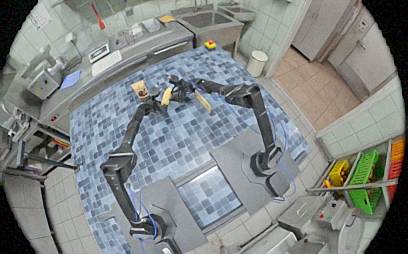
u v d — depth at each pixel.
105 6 0.728
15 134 0.531
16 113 0.471
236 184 0.576
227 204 0.579
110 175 0.295
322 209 0.711
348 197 0.643
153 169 0.650
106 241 0.467
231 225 1.125
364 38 1.042
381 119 0.520
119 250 0.454
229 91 0.442
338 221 0.463
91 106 0.819
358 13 0.849
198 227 0.498
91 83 0.829
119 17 0.909
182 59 0.978
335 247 0.362
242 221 1.137
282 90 1.800
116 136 0.722
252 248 0.876
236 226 1.118
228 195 0.597
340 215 0.481
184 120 0.760
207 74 0.904
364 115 0.709
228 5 1.334
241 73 0.913
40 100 0.740
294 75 1.964
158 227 0.430
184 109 0.789
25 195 0.673
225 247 1.024
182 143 0.706
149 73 0.922
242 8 1.346
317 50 1.800
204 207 0.576
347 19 1.026
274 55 1.536
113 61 0.878
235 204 0.578
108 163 0.323
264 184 0.562
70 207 1.096
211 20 1.370
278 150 0.473
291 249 0.628
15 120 0.472
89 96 0.925
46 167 1.104
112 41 1.037
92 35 0.884
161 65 0.955
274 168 0.522
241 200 0.545
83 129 0.743
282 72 1.975
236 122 0.753
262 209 1.177
